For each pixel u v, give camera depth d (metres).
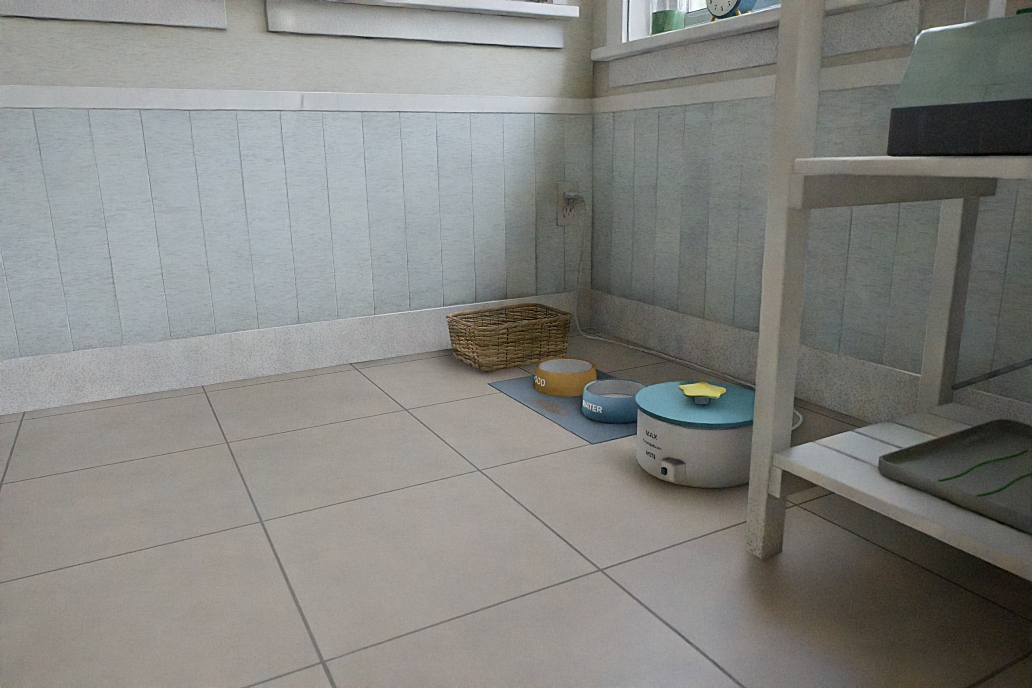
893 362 1.270
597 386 1.438
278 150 1.594
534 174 1.903
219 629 0.775
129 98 1.441
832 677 0.688
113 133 1.442
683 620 0.776
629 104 1.804
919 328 1.220
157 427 1.367
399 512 1.023
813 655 0.719
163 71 1.463
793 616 0.779
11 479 1.153
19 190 1.389
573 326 2.057
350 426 1.354
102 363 1.515
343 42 1.613
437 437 1.294
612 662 0.714
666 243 1.753
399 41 1.670
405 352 1.831
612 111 1.867
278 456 1.224
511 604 0.809
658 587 0.836
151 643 0.755
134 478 1.149
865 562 0.878
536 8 1.753
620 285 1.937
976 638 0.739
